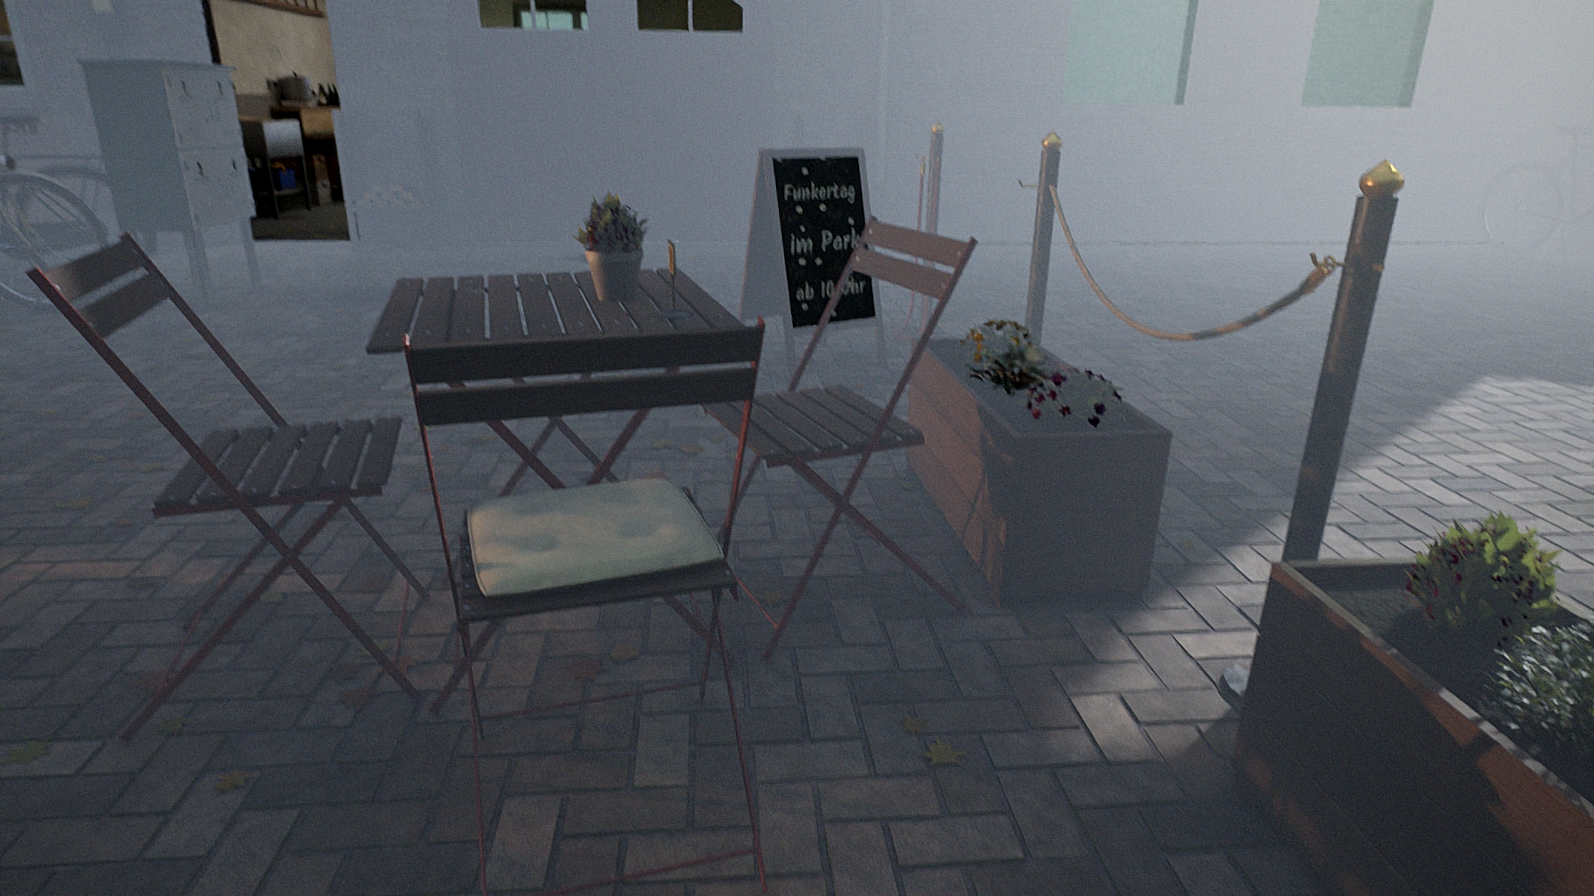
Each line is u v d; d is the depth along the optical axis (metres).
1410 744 1.193
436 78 7.038
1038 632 2.069
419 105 7.090
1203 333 2.005
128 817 1.515
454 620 2.089
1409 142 7.866
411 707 1.791
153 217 4.834
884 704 1.822
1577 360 4.386
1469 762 1.100
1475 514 2.700
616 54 7.095
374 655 1.755
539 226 7.469
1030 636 2.062
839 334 4.713
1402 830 1.210
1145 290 5.946
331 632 2.038
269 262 6.545
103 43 6.764
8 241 5.284
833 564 2.363
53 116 6.895
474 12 6.913
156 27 6.761
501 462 3.005
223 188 5.158
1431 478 2.971
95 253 1.610
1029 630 2.079
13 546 2.407
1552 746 1.100
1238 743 1.584
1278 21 7.443
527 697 1.825
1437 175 7.987
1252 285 6.137
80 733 1.706
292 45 10.526
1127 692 1.869
